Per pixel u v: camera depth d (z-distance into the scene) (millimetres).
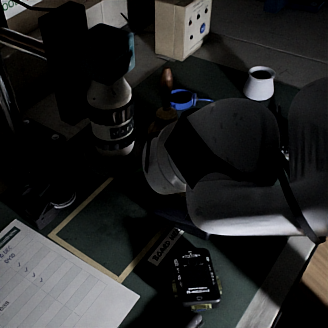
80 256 678
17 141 831
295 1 1251
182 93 970
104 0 1121
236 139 329
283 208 299
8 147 866
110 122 530
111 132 546
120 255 675
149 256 670
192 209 354
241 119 332
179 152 372
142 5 1295
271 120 345
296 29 1167
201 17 1063
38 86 1038
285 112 906
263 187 314
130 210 740
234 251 666
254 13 1252
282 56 1072
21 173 819
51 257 679
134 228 711
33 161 834
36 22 1012
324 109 292
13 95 762
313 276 736
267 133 337
